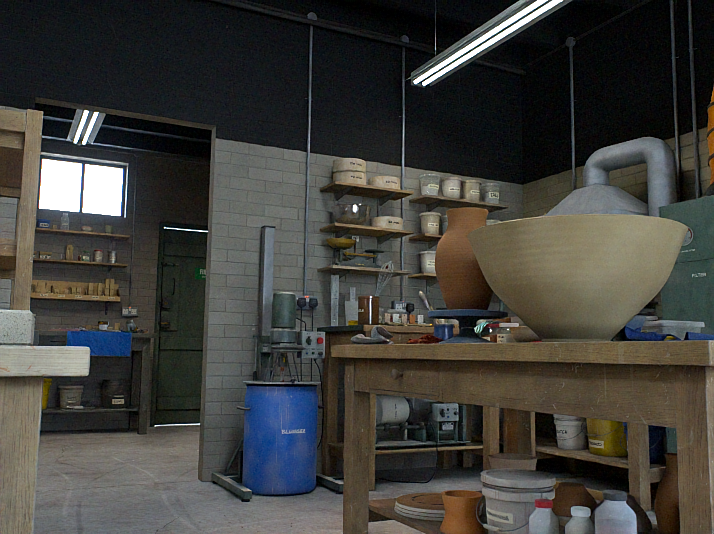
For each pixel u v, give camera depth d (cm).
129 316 694.5
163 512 327.1
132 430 663.4
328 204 458.8
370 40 485.7
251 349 425.9
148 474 427.5
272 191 442.2
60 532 288.5
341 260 443.6
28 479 72.0
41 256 650.4
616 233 157.3
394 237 472.1
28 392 72.8
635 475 346.1
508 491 195.6
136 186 707.5
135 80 410.8
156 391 710.2
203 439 408.4
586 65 481.8
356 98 476.2
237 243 428.6
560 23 506.1
